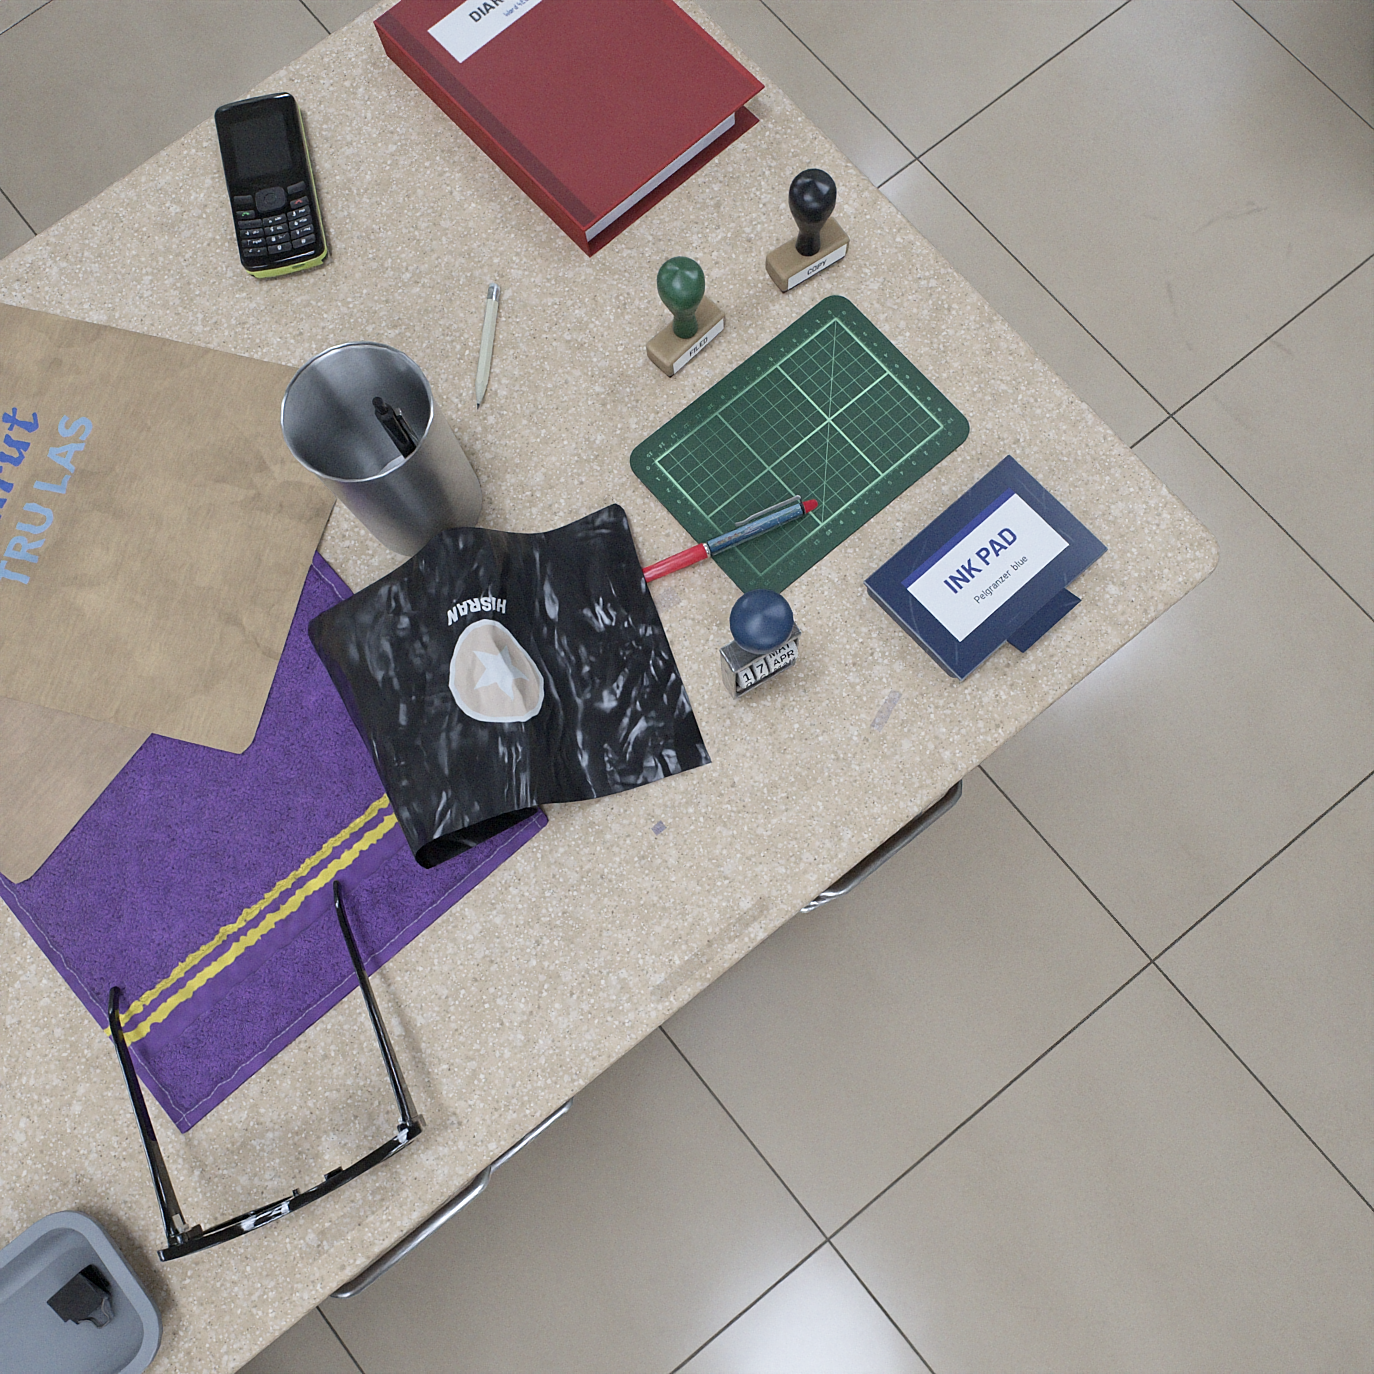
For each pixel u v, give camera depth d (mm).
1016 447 562
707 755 535
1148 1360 1198
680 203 592
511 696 501
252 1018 514
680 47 583
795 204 524
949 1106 1252
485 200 595
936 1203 1233
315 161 602
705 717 540
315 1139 508
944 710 537
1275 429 1392
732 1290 1221
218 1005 516
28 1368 490
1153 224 1448
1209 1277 1212
